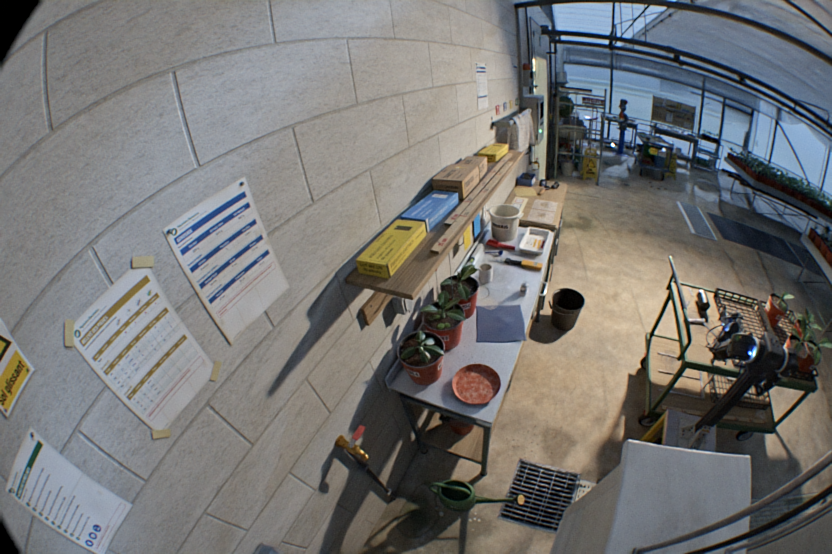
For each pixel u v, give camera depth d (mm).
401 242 947
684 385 1583
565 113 4941
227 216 518
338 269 885
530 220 2249
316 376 874
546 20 3466
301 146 647
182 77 322
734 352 783
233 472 593
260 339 660
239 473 612
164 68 280
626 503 281
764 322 1187
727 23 971
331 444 991
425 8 892
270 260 649
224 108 432
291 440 798
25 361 129
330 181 770
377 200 984
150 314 392
